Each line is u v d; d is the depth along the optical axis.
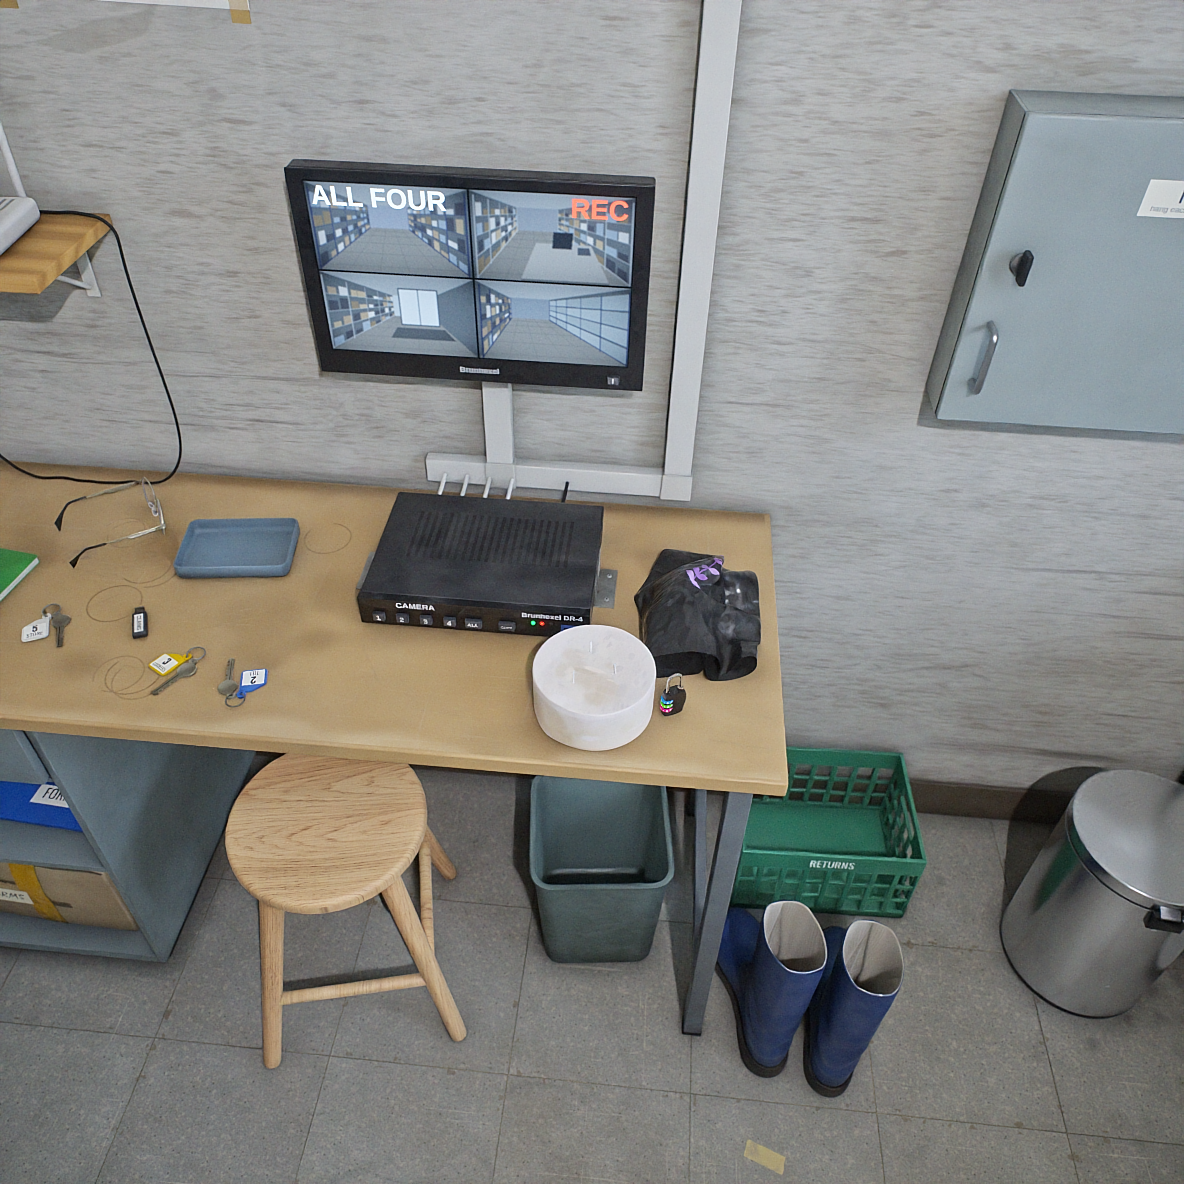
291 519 1.470
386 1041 1.658
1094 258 1.137
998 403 1.274
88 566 1.419
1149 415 1.266
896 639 1.699
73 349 1.455
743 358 1.363
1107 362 1.222
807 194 1.205
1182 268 1.135
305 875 1.385
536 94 1.156
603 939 1.694
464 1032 1.659
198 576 1.397
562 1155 1.535
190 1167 1.514
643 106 1.154
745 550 1.468
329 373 1.442
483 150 1.205
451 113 1.180
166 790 1.674
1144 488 1.445
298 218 1.208
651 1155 1.537
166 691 1.248
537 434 1.481
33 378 1.497
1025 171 1.079
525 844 1.942
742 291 1.297
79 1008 1.691
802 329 1.326
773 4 1.072
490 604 1.299
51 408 1.532
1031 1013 1.711
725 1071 1.631
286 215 1.285
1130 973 1.592
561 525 1.422
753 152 1.178
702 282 1.271
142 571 1.413
